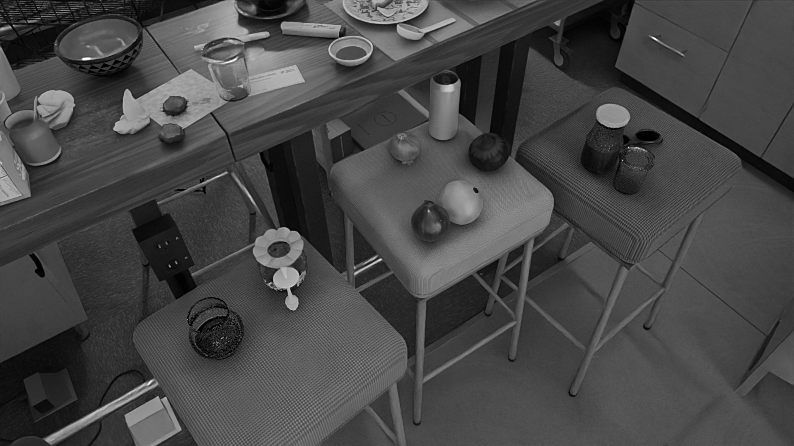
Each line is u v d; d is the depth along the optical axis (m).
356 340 1.054
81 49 1.063
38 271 0.919
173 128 0.954
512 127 1.605
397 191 1.285
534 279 2.037
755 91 2.151
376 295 2.008
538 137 1.395
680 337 1.886
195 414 0.977
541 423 1.715
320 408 0.985
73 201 0.874
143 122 0.964
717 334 1.891
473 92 1.675
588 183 1.296
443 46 1.121
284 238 1.074
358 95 1.073
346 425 1.721
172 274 1.159
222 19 1.182
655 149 1.355
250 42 1.128
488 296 1.998
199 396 0.992
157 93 1.029
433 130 1.368
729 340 1.876
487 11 1.182
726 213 2.216
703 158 1.336
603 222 1.277
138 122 0.959
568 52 2.706
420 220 1.148
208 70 1.072
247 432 0.951
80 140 0.955
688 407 1.738
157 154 0.931
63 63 1.094
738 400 1.749
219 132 0.962
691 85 2.359
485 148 1.273
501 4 1.198
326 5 1.207
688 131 1.396
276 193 1.483
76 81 1.057
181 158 0.937
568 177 1.318
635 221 1.229
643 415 1.725
